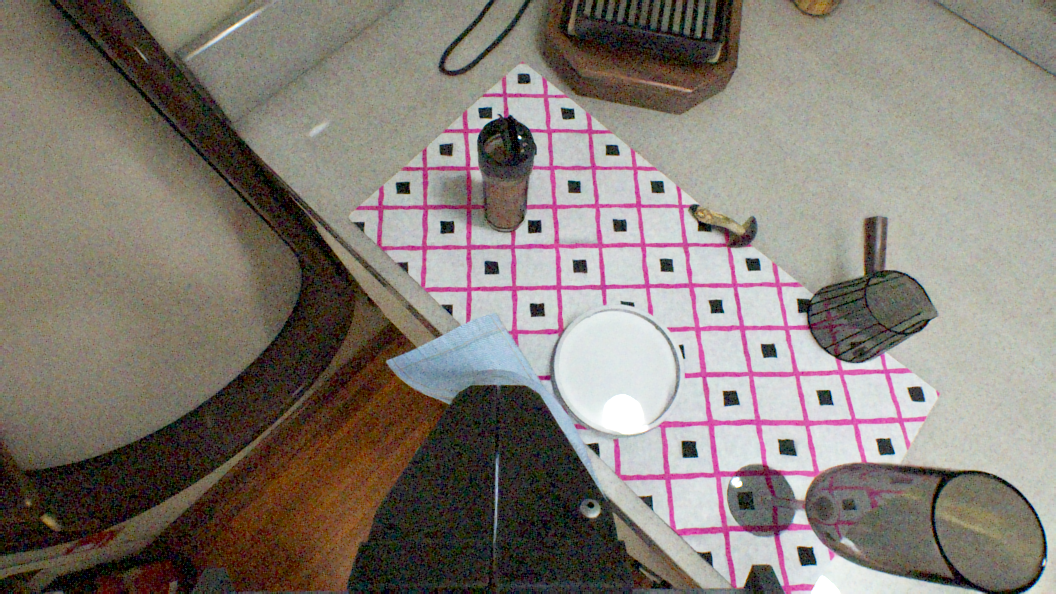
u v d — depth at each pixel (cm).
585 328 47.5
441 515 14.9
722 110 56.7
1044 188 55.2
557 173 52.9
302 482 127.6
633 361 46.7
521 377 33.5
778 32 60.6
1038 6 56.8
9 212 54.4
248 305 98.6
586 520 14.9
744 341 48.0
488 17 59.5
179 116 47.5
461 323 47.4
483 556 13.1
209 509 123.5
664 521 42.9
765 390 46.6
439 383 41.1
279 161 52.5
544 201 51.8
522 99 55.6
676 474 44.0
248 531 123.6
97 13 37.2
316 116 54.3
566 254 50.1
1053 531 44.1
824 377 47.2
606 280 49.4
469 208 51.2
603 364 46.5
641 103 55.5
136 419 96.7
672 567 47.0
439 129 54.5
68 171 56.1
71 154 55.1
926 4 63.0
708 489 43.7
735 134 55.8
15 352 66.8
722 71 53.4
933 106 58.1
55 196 56.9
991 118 57.9
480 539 13.5
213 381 107.9
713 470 44.2
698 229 51.5
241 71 50.1
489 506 15.2
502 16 59.7
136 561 114.2
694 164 54.4
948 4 62.3
